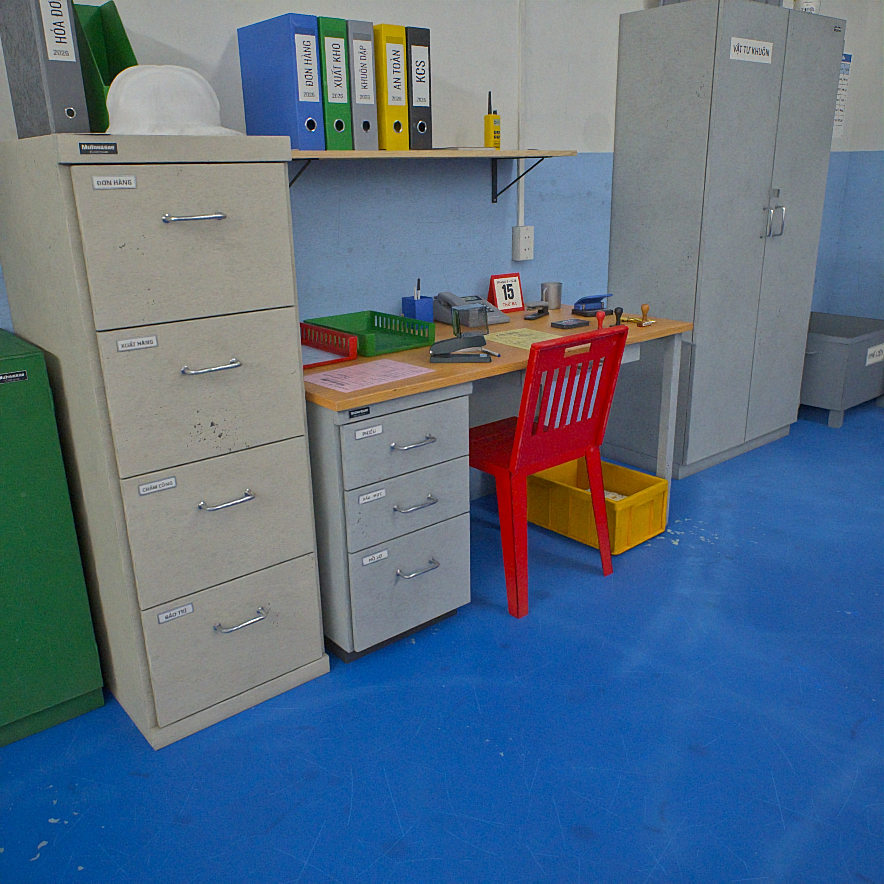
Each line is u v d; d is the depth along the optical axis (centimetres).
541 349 211.8
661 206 316.2
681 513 306.5
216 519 181.5
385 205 264.3
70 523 182.8
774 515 303.1
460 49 268.8
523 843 158.1
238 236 169.3
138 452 166.4
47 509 178.9
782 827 160.7
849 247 462.8
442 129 271.7
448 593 226.9
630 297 337.0
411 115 227.9
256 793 172.3
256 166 168.2
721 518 301.4
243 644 194.0
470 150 243.3
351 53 211.7
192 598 182.3
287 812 167.0
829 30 326.5
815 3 327.9
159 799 171.2
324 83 208.9
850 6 416.5
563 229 320.0
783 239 341.5
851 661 213.6
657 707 197.0
